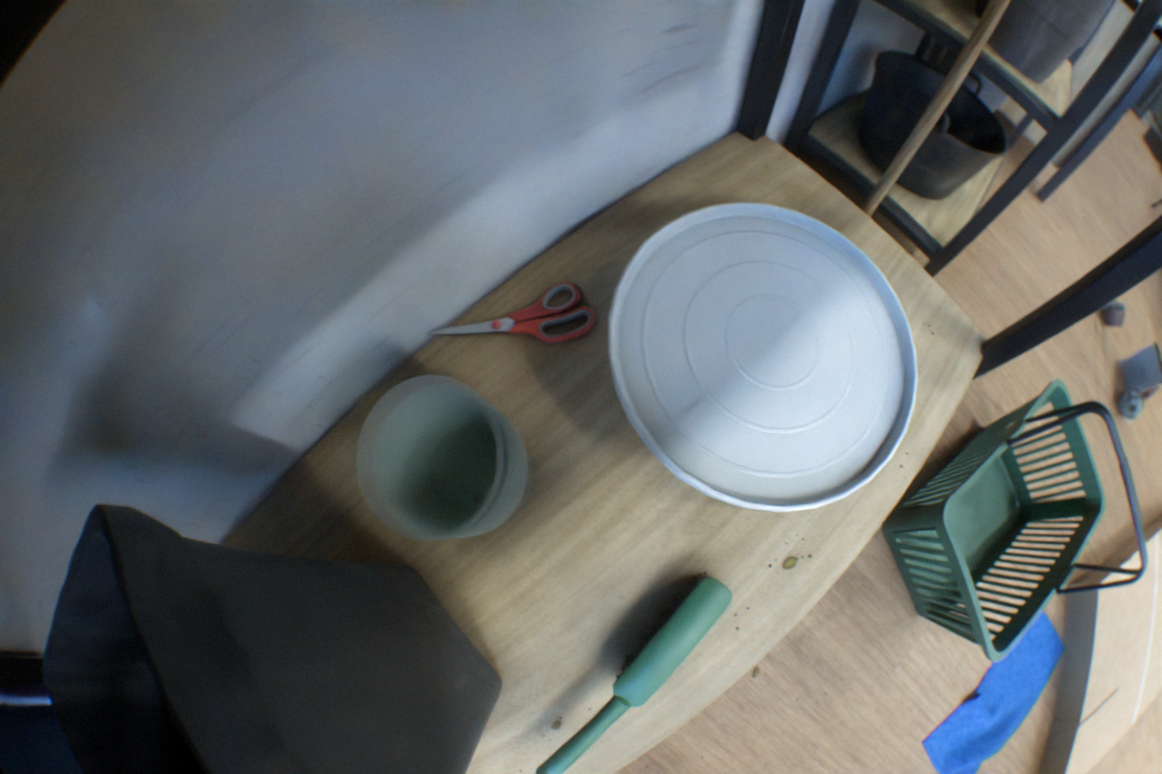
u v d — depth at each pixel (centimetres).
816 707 52.9
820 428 38.2
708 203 56.2
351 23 17.4
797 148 78.9
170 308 19.9
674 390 39.6
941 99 40.7
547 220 50.6
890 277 52.6
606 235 54.3
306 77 18.1
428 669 26.5
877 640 56.4
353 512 42.4
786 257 44.6
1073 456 47.4
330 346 38.2
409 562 40.7
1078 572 54.8
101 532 7.5
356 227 31.0
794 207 56.3
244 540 40.1
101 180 9.7
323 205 26.8
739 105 58.4
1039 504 56.4
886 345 41.1
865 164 73.6
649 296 42.9
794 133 76.4
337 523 41.8
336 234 29.8
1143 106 171.5
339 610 22.4
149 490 25.1
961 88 61.9
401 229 35.2
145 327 18.4
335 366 40.8
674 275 43.8
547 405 46.8
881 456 36.5
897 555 59.3
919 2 38.7
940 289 52.1
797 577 40.2
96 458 17.3
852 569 61.2
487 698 30.2
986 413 69.7
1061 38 23.8
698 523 42.5
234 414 32.0
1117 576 44.1
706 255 44.6
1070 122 28.6
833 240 45.1
